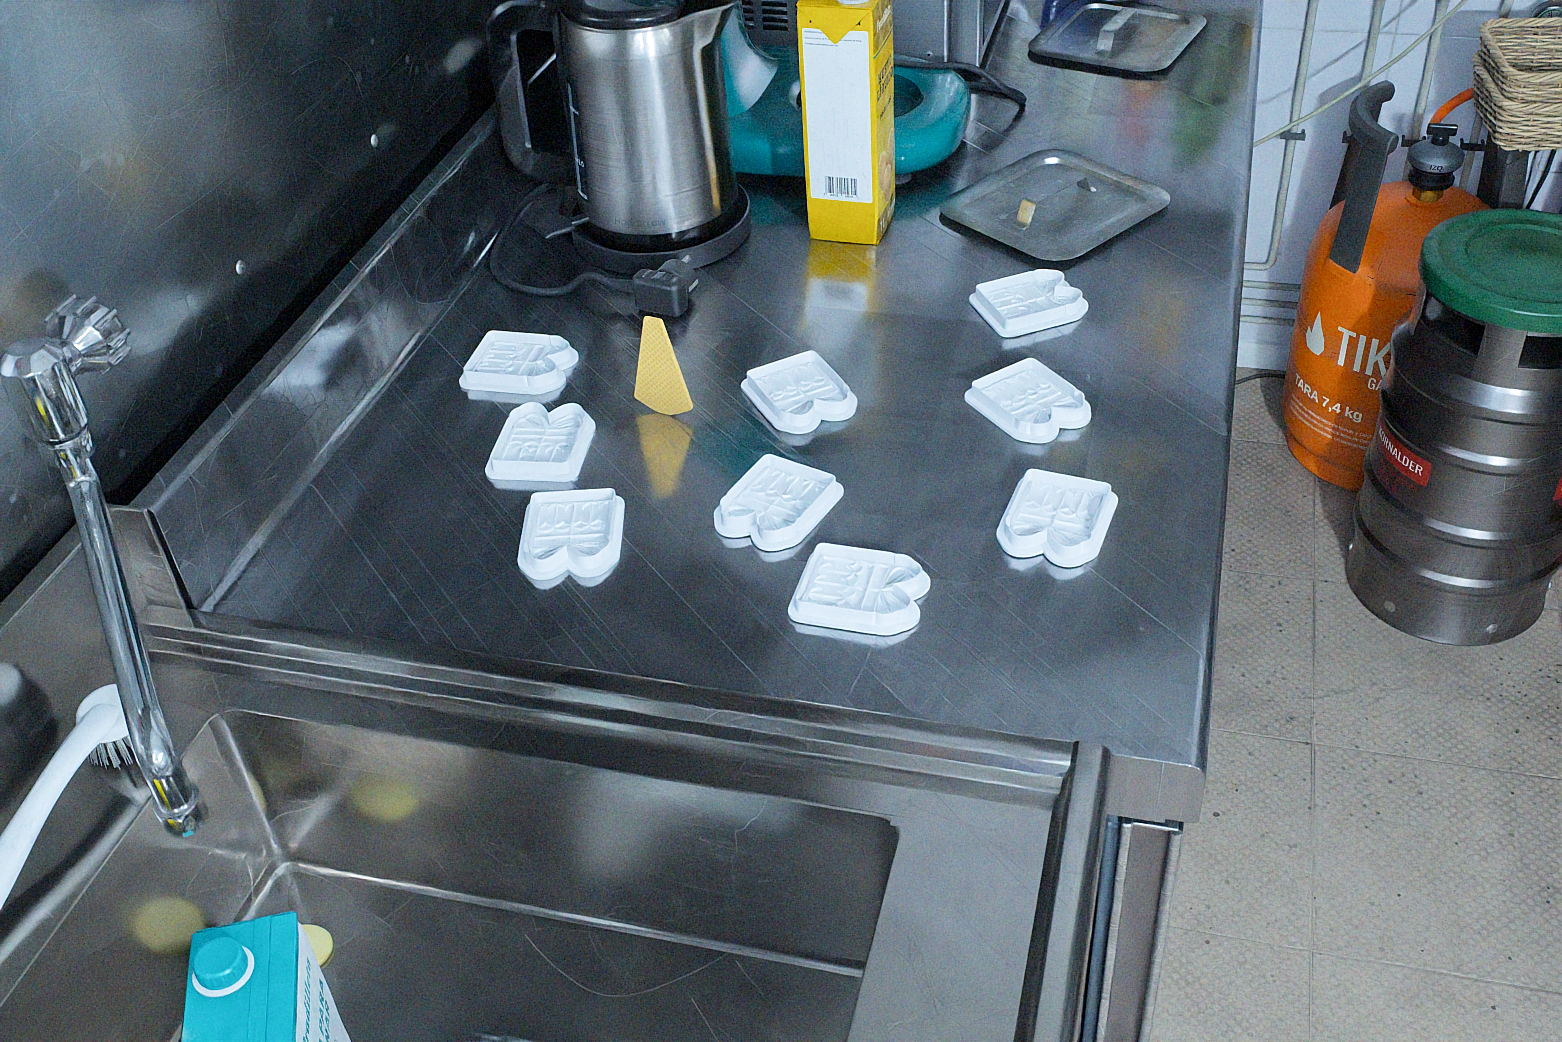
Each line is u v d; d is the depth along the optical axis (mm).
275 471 1167
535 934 1070
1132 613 1042
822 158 1393
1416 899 1862
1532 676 2128
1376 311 2235
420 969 1053
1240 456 2535
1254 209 2552
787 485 1160
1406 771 2013
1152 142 1561
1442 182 2213
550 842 1033
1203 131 1573
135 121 1054
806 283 1391
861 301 1362
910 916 872
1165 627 1030
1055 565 1083
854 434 1212
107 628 805
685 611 1068
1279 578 2307
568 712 995
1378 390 2306
